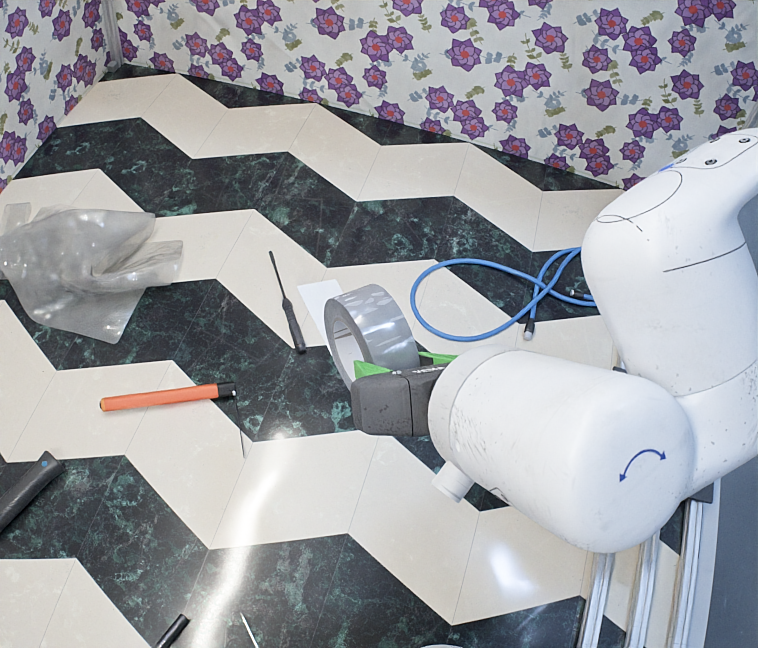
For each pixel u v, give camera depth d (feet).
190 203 3.490
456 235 3.530
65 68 3.644
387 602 2.417
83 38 3.707
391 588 2.451
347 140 3.889
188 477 2.631
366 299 1.716
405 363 1.682
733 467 0.842
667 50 3.069
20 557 2.328
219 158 3.709
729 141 0.861
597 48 3.210
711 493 2.688
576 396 0.803
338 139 3.887
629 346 0.885
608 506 0.758
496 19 3.264
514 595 2.468
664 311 0.810
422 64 3.634
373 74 3.786
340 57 3.749
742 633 4.688
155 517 2.515
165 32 3.906
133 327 3.014
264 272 3.269
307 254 3.359
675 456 0.787
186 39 3.916
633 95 3.363
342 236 3.449
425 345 3.112
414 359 1.691
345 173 3.723
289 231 3.436
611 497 0.758
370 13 3.450
